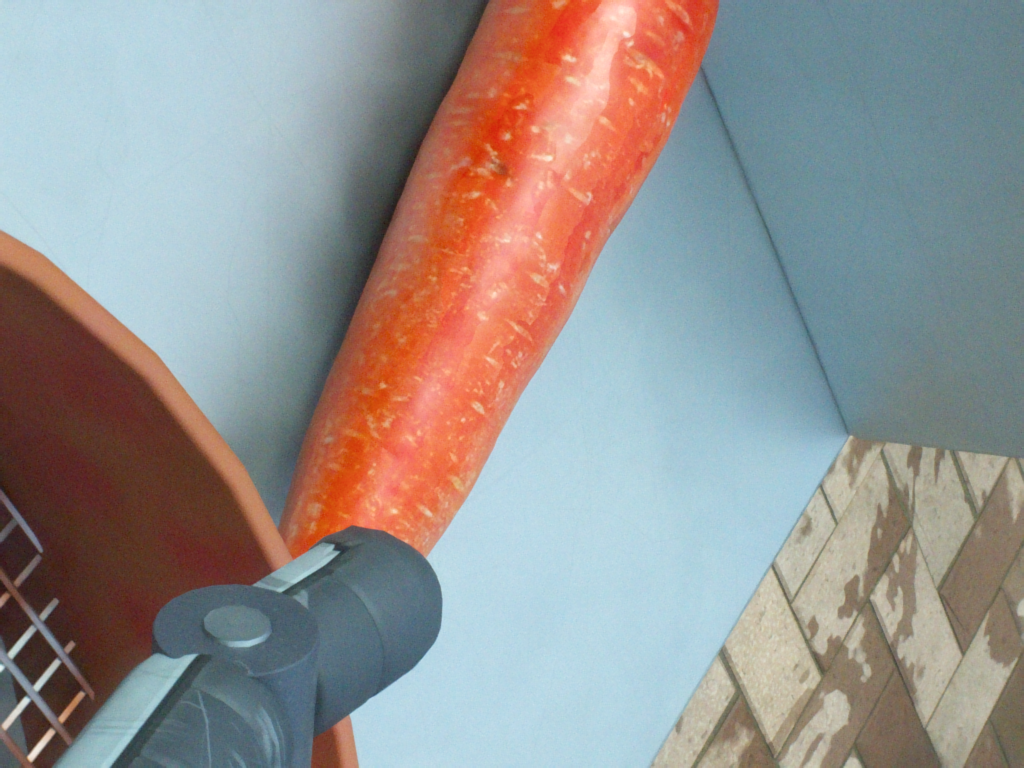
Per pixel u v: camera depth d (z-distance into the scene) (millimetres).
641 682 470
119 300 347
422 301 365
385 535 232
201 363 362
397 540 232
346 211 385
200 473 273
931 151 448
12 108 327
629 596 464
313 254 380
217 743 197
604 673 459
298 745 214
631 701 468
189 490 278
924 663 2410
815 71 449
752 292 490
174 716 198
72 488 296
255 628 212
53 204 335
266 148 369
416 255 369
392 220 381
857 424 524
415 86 396
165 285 354
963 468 2442
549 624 443
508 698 434
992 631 2535
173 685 202
